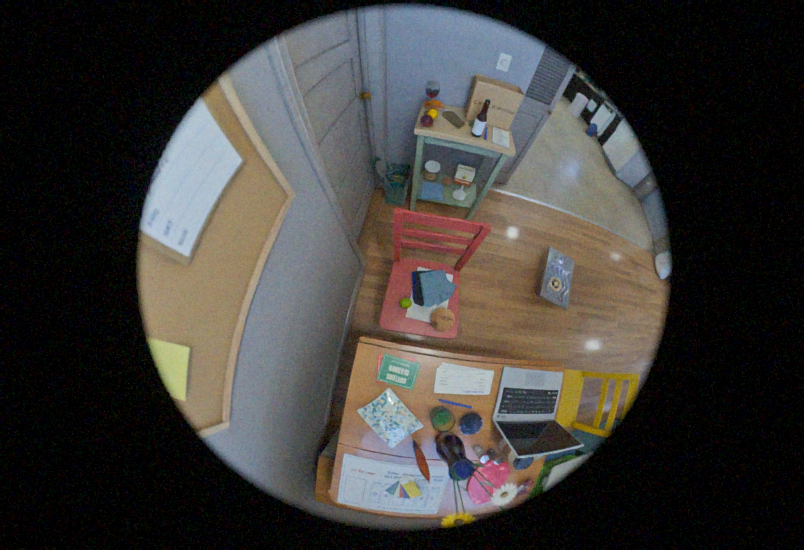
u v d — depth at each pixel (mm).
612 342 1391
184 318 217
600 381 1262
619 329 1435
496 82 837
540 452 384
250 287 385
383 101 1039
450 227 783
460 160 1532
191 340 230
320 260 788
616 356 1337
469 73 844
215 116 179
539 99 1001
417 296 1037
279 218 448
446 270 1119
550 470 627
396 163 1706
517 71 736
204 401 235
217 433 253
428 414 618
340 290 1119
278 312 543
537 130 1257
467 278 1583
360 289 1525
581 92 2760
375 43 661
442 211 1794
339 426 1170
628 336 1403
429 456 558
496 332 1441
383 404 608
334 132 818
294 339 660
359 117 1049
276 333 541
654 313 1486
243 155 275
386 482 510
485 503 455
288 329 612
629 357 1318
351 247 1177
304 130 446
